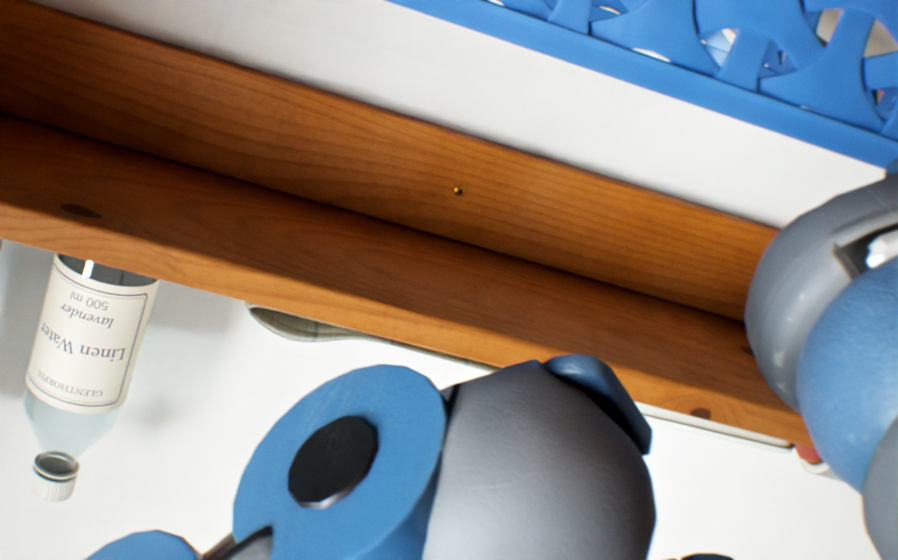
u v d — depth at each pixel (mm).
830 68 211
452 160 695
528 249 726
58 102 659
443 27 678
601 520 72
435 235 719
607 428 77
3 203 528
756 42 211
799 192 745
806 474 847
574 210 717
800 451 717
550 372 82
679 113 714
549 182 707
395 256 648
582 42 211
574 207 716
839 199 90
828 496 858
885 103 292
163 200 607
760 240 737
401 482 76
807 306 87
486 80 694
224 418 784
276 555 79
